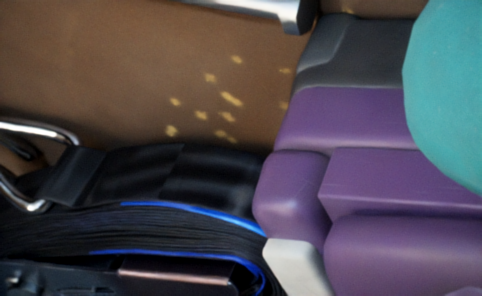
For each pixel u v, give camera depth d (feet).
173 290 1.595
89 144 1.684
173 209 1.506
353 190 1.176
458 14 0.429
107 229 1.591
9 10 1.526
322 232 1.219
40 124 1.650
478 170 0.426
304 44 1.373
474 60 0.415
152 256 1.608
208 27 1.411
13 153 1.777
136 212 1.542
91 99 1.603
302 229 1.215
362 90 1.233
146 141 1.628
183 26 1.426
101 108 1.610
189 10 1.402
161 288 1.601
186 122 1.564
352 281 1.168
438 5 0.441
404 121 1.189
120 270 1.614
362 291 1.173
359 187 1.175
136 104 1.575
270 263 1.249
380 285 1.154
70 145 1.625
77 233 1.626
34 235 1.667
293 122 1.245
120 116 1.608
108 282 1.637
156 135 1.610
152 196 1.511
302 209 1.203
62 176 1.608
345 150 1.204
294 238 1.232
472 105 0.415
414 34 0.447
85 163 1.609
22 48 1.576
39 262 1.730
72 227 1.619
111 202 1.543
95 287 1.670
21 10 1.517
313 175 1.214
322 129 1.223
